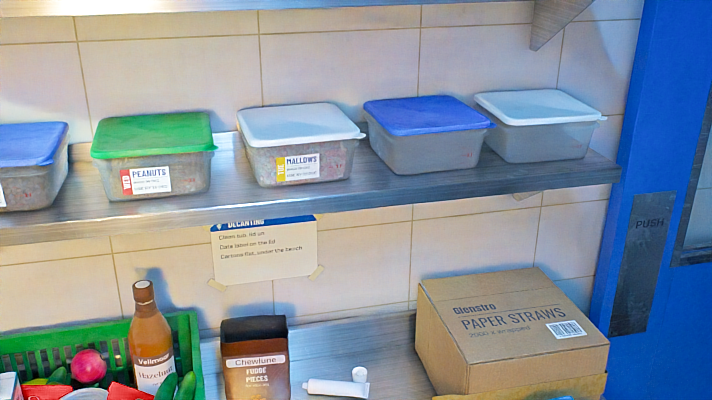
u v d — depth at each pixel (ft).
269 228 4.406
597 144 4.798
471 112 3.906
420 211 4.652
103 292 4.298
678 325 5.070
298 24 3.926
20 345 4.091
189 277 4.409
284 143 3.445
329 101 4.164
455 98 4.150
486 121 3.734
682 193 4.555
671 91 4.198
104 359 4.163
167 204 3.397
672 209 4.584
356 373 4.571
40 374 4.205
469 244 4.869
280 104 4.093
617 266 4.673
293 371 4.659
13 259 4.063
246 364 4.039
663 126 4.290
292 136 3.501
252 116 3.808
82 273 4.211
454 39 4.206
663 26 3.996
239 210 3.415
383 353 4.849
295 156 3.513
